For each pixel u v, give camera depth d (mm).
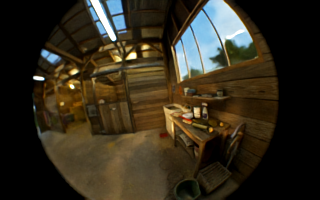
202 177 483
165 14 1582
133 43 2318
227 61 640
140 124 2546
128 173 901
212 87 915
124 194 461
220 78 753
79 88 4776
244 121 455
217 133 598
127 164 1120
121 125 2348
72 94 4680
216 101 873
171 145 1615
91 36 1678
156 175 863
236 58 9017
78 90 5145
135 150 1564
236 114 573
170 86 2586
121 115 2336
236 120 563
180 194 446
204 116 980
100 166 945
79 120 3977
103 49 2160
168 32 2010
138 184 687
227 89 676
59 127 1863
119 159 1244
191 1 654
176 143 1655
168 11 1375
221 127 659
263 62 170
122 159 1252
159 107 2613
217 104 859
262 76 224
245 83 434
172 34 1891
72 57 1413
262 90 245
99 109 2210
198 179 541
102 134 2351
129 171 949
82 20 891
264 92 223
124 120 2356
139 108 2514
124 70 2333
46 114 1353
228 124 656
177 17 1328
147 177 831
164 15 1651
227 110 699
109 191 442
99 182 554
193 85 1367
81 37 1475
